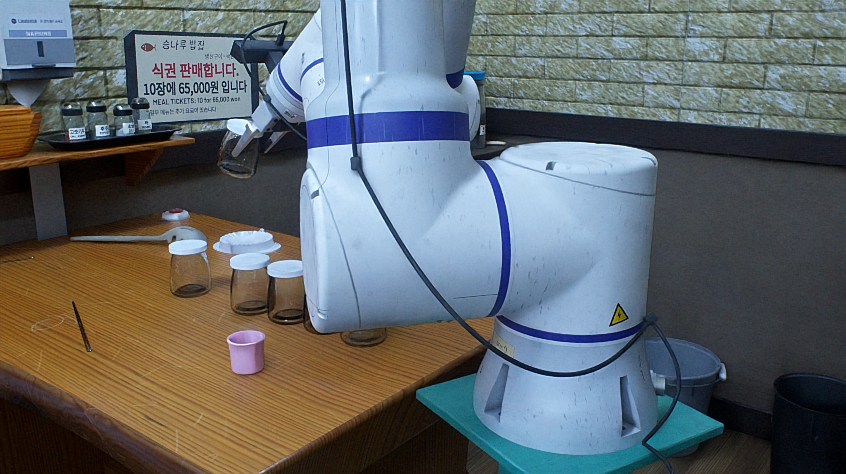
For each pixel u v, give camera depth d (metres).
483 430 0.791
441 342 1.106
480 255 0.684
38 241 1.621
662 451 0.758
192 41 1.916
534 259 0.699
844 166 1.974
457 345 1.096
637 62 2.256
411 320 0.712
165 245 1.593
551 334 0.743
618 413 0.750
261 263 1.194
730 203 2.171
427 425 1.008
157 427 0.870
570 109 2.417
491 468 2.089
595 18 2.306
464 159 0.704
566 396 0.746
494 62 2.553
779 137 2.037
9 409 1.458
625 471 0.733
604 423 0.744
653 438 0.777
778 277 2.131
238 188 2.110
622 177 0.702
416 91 0.668
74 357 1.053
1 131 1.417
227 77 2.018
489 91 2.589
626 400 0.772
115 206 1.823
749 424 2.255
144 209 1.887
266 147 1.311
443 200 0.679
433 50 0.697
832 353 2.084
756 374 2.224
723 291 2.234
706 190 2.205
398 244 0.625
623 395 0.773
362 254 0.656
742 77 2.083
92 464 1.620
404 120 0.660
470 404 0.846
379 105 0.658
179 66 1.897
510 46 2.504
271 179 2.200
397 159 0.661
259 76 2.108
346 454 0.881
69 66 1.565
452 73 1.033
